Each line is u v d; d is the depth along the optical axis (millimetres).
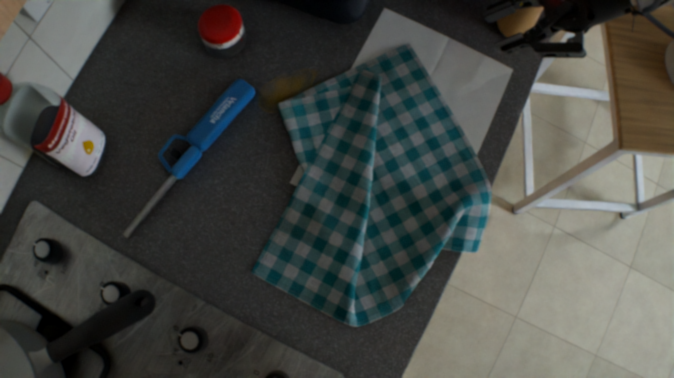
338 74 812
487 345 1608
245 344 729
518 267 1655
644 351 1592
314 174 775
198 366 723
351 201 767
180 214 771
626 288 1635
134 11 838
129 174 784
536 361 1595
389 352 732
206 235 765
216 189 778
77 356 724
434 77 810
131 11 838
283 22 830
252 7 836
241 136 794
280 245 761
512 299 1635
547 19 607
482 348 1607
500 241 1672
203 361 724
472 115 798
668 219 1679
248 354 726
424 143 788
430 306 744
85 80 815
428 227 757
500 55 818
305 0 778
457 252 758
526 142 1597
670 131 988
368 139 779
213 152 789
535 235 1674
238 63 817
